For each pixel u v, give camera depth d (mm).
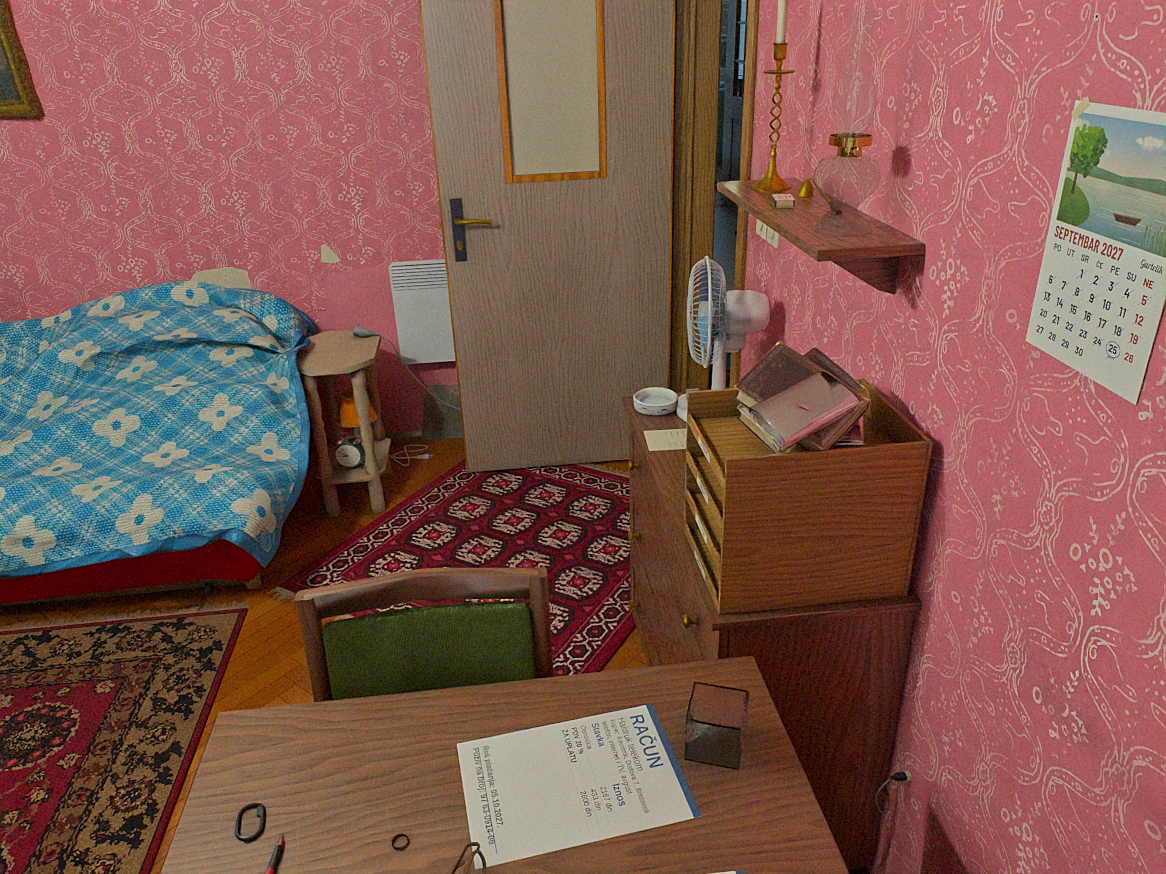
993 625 1269
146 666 2536
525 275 3197
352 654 1397
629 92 2959
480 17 2803
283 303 3281
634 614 2513
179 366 3012
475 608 1403
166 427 2809
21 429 2935
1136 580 969
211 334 3020
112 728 2316
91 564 2619
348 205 3371
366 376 3358
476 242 3121
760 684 1337
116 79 3085
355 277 3498
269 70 3131
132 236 3325
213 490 2554
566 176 3054
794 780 1169
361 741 1256
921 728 1528
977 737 1340
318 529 3207
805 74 1821
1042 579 1142
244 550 2650
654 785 1168
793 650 1504
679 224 3227
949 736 1428
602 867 1060
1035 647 1170
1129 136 923
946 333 1335
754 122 2184
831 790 1675
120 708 2383
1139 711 981
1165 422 908
